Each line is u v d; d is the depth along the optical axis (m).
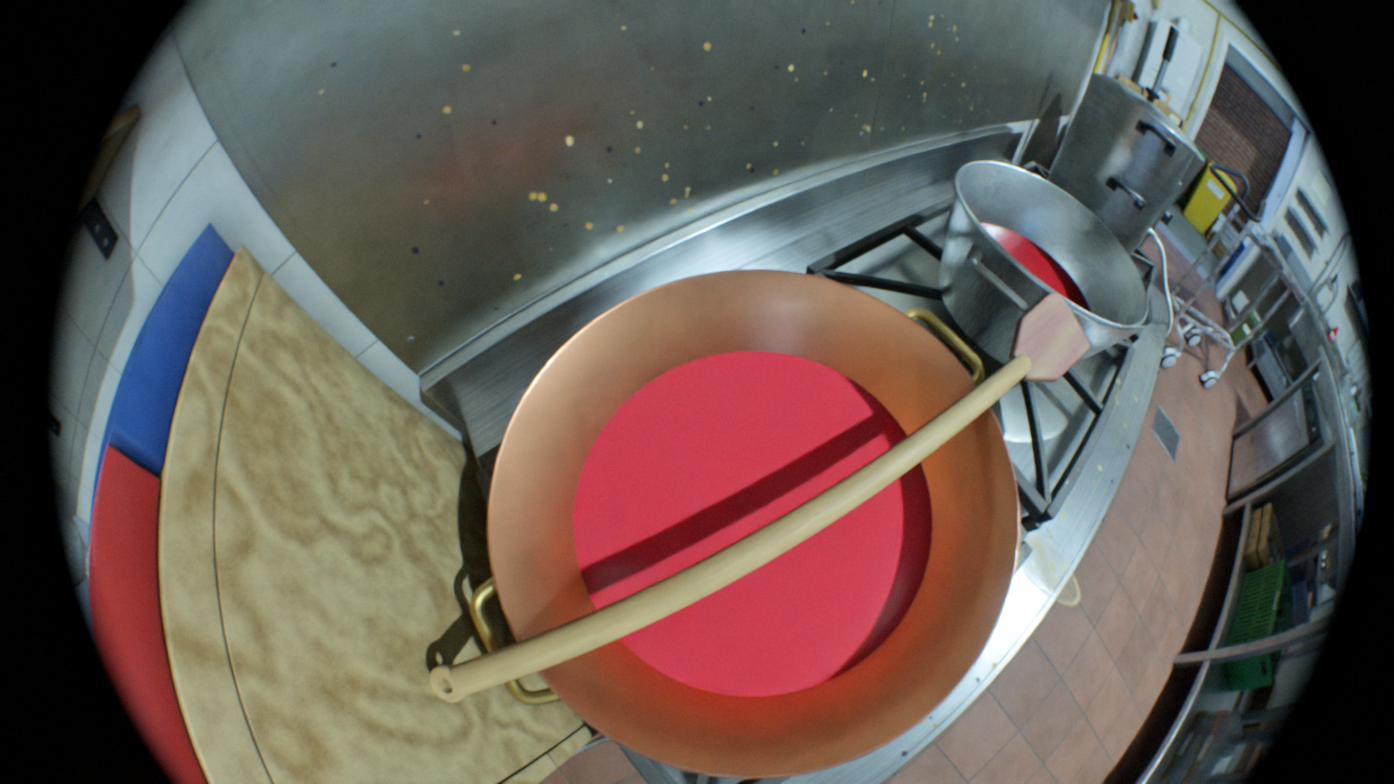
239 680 0.056
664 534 0.312
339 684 0.120
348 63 0.141
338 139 0.183
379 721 0.128
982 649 0.183
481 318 0.428
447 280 0.363
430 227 0.308
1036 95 0.710
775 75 0.385
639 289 0.521
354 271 0.279
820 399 0.362
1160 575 0.701
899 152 0.616
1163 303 0.565
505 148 0.298
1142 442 0.946
